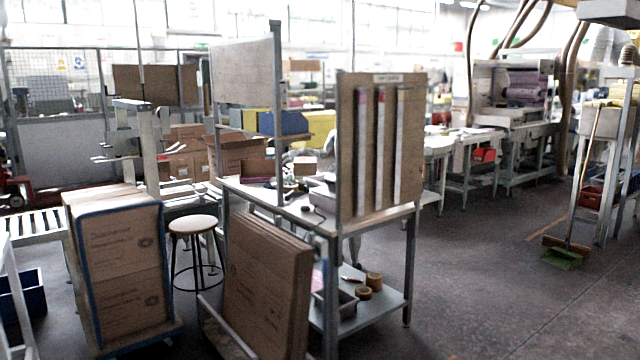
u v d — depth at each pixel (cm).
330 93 1212.4
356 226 201.1
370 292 246.3
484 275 315.2
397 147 202.3
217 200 318.6
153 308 220.5
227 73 254.6
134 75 589.2
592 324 248.9
